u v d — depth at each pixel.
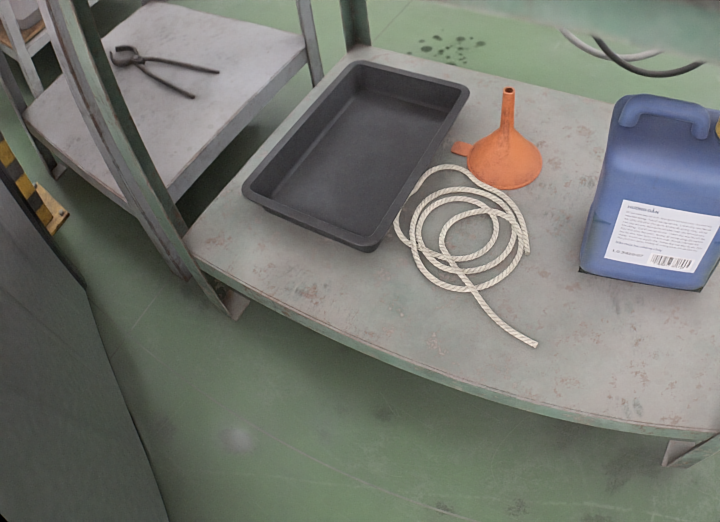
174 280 0.883
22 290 0.507
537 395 0.555
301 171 0.848
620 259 0.648
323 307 0.657
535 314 0.648
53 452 0.385
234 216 0.774
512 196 0.808
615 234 0.623
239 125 0.977
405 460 0.642
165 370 0.723
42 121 0.936
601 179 0.615
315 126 0.899
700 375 0.545
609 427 0.534
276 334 0.815
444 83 0.945
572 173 0.841
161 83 1.040
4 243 0.521
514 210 0.781
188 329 0.801
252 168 0.855
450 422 0.698
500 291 0.678
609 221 0.615
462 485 0.605
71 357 0.545
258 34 1.176
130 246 0.933
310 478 0.602
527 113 0.956
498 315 0.649
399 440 0.671
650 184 0.556
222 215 0.774
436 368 0.590
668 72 1.050
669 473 0.576
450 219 0.768
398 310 0.657
